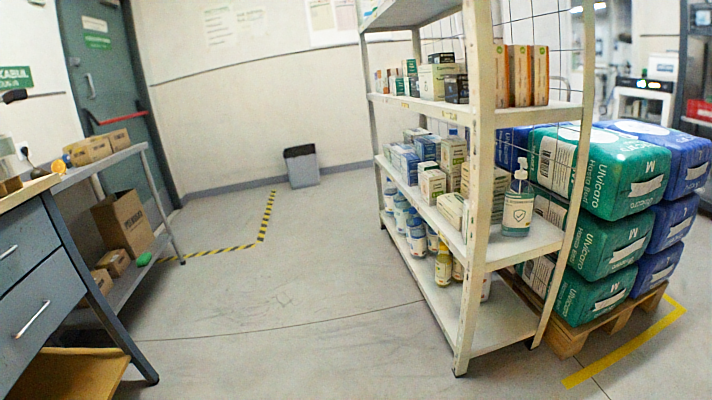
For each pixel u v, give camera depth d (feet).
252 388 2.884
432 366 2.899
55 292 1.834
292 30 7.863
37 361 2.382
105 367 2.442
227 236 6.521
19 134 3.024
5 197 1.414
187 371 3.111
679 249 2.270
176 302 4.430
